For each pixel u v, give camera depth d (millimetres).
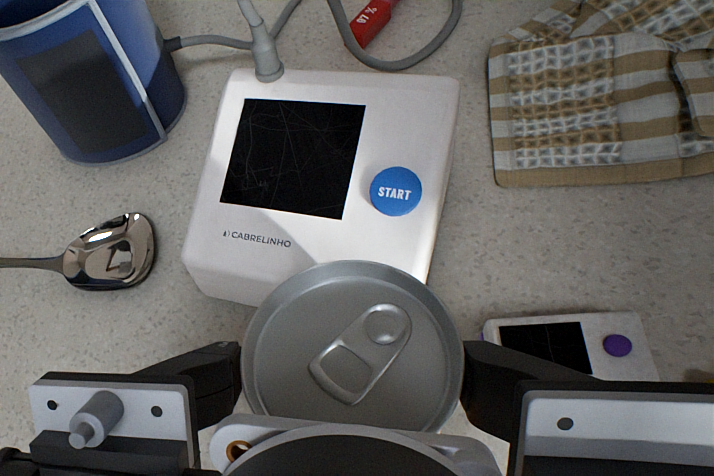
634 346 207
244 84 294
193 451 138
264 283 280
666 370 223
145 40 346
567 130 280
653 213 251
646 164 258
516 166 286
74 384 142
